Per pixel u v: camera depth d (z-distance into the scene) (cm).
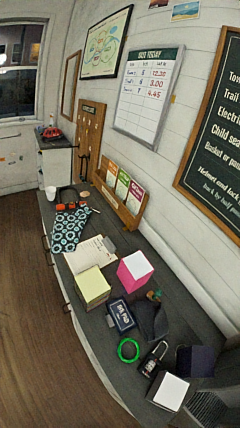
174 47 36.9
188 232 57.1
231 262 43.1
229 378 26.7
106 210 86.6
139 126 64.5
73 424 50.7
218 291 48.6
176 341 42.7
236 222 38.9
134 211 75.7
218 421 24.2
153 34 42.1
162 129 55.8
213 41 26.3
